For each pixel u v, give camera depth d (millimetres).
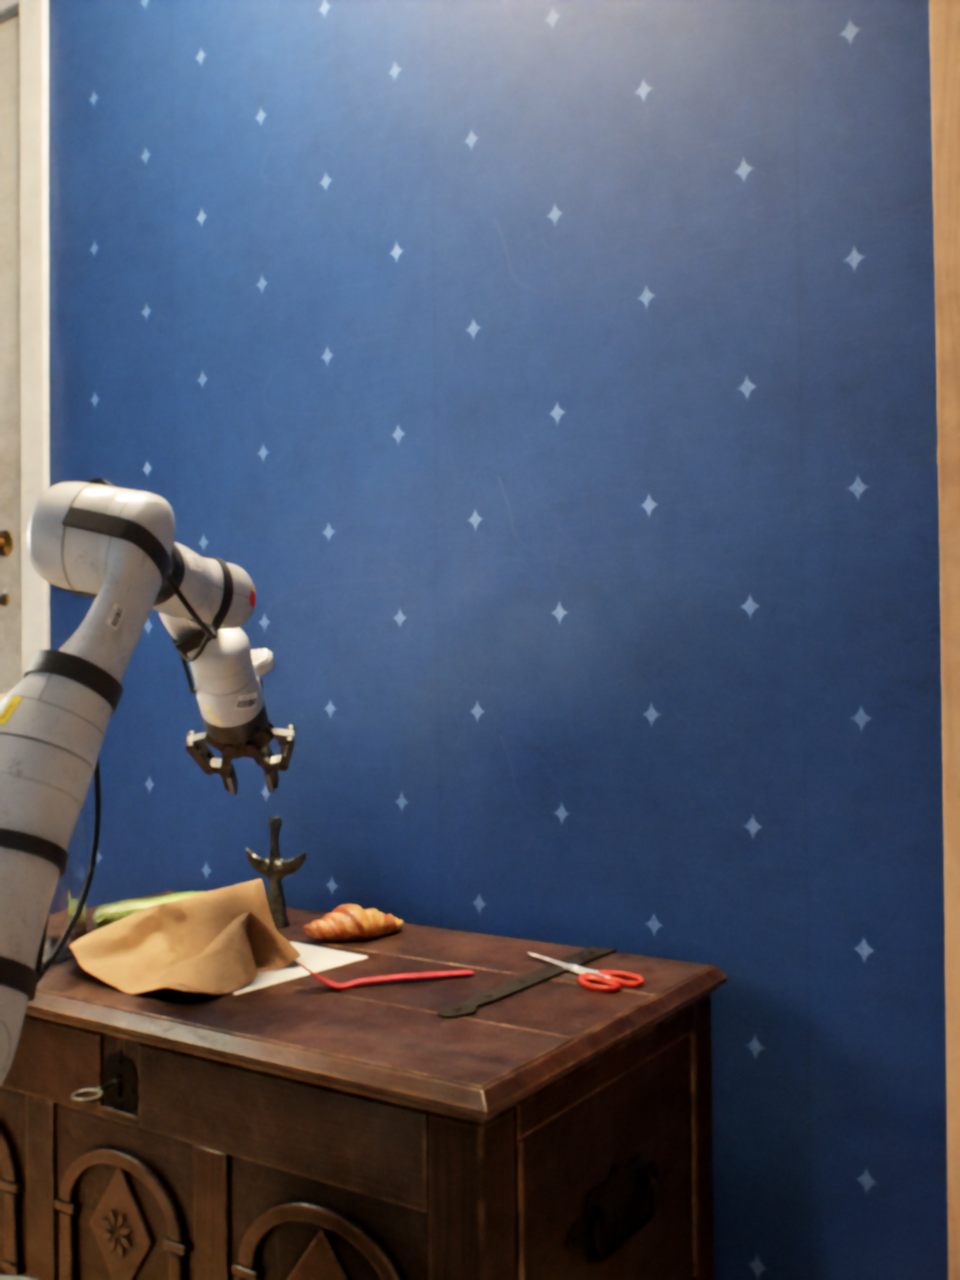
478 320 1727
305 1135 1171
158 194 2086
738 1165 1511
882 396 1419
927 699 1390
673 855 1561
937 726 1384
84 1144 1353
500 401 1706
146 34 2104
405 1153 1106
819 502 1459
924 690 1392
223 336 2000
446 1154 1082
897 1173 1406
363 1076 1117
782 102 1486
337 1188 1154
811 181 1466
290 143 1922
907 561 1403
